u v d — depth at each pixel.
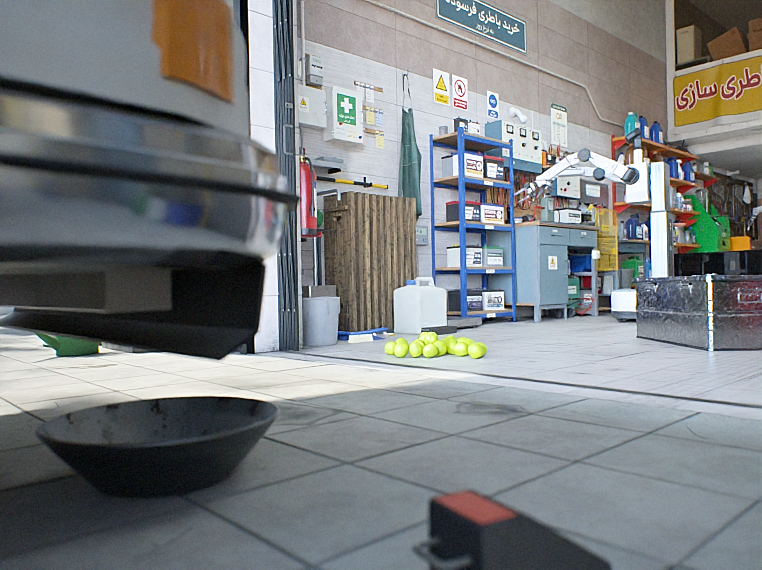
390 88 4.774
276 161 0.842
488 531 0.603
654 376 2.134
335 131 4.244
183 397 1.280
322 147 4.320
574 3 6.653
